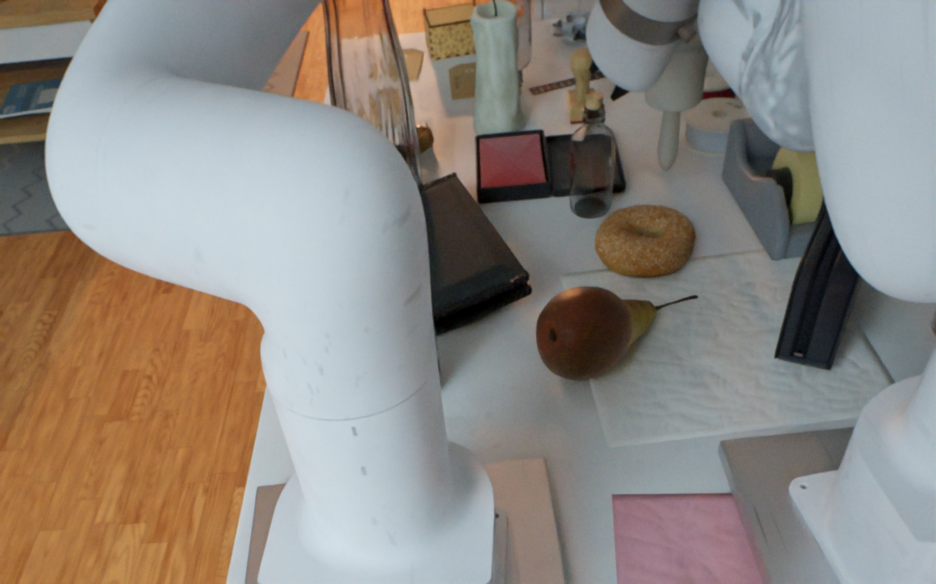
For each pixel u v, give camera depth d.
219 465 1.720
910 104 0.269
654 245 0.708
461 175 0.860
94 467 1.748
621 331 0.607
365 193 0.300
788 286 0.703
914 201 0.283
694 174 0.823
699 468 0.587
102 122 0.326
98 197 0.334
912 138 0.273
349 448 0.380
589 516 0.569
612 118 0.907
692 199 0.796
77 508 1.679
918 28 0.258
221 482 1.690
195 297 2.095
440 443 0.414
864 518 0.468
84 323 2.068
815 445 0.572
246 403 1.832
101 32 0.345
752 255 0.734
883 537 0.453
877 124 0.279
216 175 0.306
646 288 0.718
